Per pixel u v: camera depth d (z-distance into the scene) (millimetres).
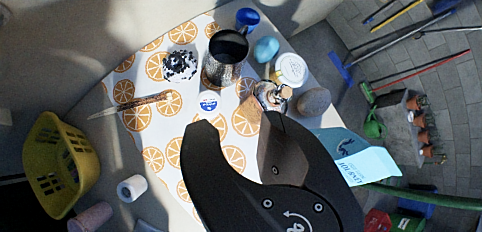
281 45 453
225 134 390
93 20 198
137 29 308
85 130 315
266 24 454
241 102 373
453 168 920
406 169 1679
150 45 378
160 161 351
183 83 385
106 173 316
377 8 1073
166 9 318
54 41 154
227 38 335
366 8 1168
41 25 111
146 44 378
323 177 77
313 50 1538
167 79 361
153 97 360
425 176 1374
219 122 391
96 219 230
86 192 279
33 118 199
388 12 1005
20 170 208
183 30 401
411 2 757
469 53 479
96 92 333
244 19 435
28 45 108
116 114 341
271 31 454
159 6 295
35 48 125
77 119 312
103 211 267
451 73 720
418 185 1531
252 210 63
